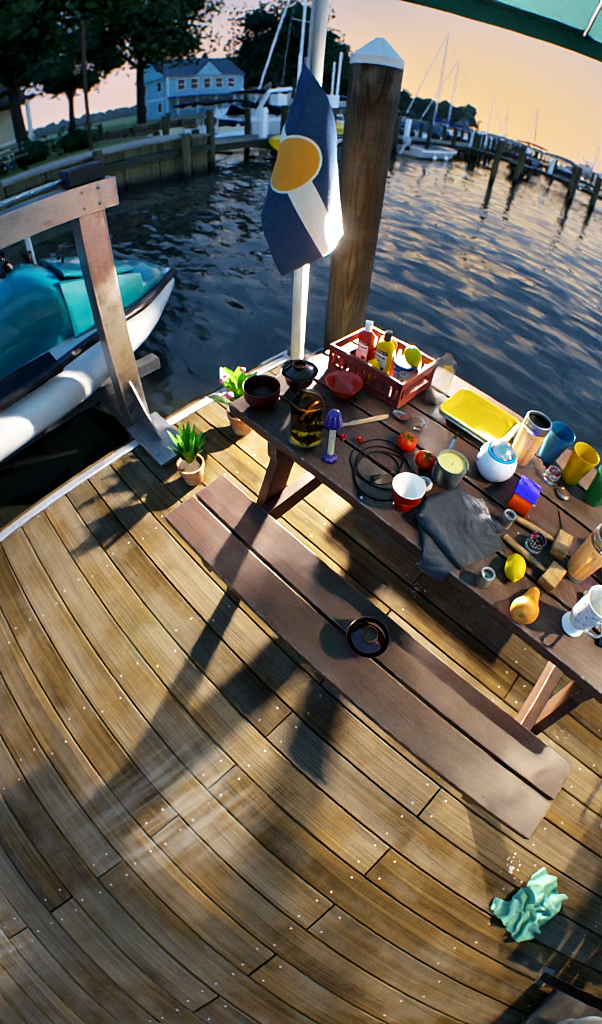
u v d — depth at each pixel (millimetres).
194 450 1824
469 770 942
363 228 1945
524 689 1490
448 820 1185
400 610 1679
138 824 1103
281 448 1200
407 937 910
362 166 1654
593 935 814
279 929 921
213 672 1471
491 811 870
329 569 1285
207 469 2045
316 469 1136
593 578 998
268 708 1410
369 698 1057
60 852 970
